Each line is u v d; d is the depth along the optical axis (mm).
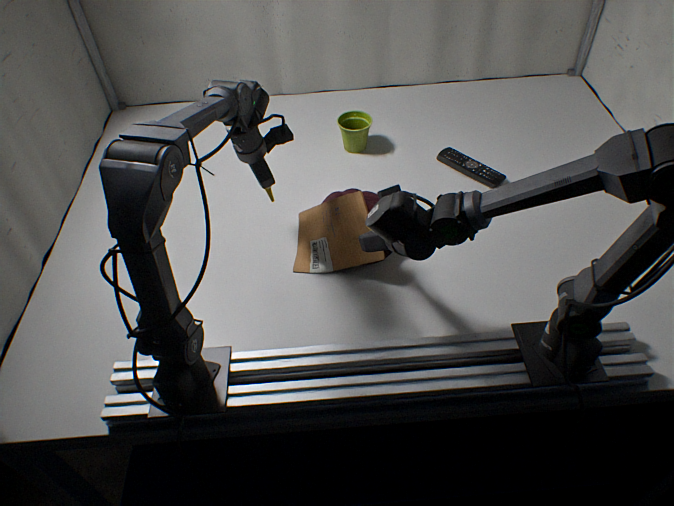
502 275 1087
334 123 1506
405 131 1462
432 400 896
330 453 1498
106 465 1743
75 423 903
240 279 1113
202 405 865
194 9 1431
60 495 1094
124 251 669
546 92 1569
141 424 892
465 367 898
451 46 1559
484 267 1104
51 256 1186
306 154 1409
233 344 1000
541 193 659
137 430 889
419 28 1508
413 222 758
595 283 741
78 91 1402
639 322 992
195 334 797
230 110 848
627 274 709
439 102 1558
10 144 1082
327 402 877
